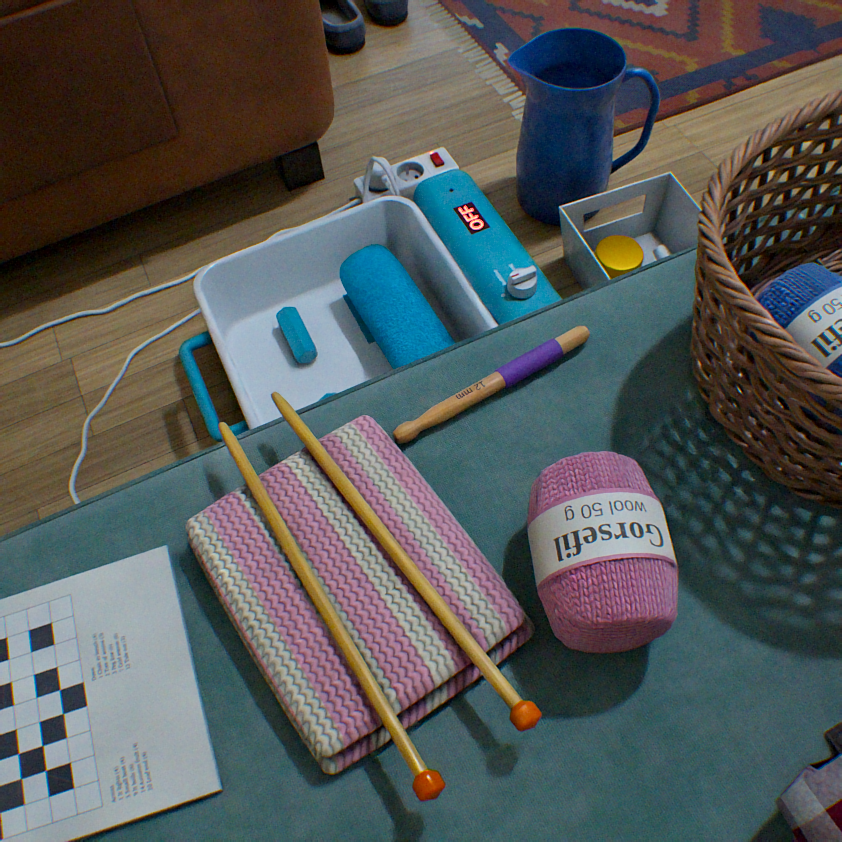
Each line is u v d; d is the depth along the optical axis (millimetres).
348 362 1066
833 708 429
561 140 1063
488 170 1263
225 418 1059
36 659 465
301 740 439
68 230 1102
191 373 960
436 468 521
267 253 1038
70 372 1114
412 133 1318
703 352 500
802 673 439
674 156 1258
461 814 415
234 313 1097
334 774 429
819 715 427
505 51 1410
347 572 458
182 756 433
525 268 962
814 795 356
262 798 425
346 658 428
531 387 548
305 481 490
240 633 462
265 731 443
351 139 1320
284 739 440
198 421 1060
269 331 1100
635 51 1392
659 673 445
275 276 1076
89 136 987
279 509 481
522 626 452
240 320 1110
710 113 1306
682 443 518
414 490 483
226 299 1069
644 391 540
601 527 413
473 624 440
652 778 418
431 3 1503
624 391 541
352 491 476
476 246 984
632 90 1337
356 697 424
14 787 428
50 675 459
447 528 470
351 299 1058
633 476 438
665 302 578
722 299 436
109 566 492
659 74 1356
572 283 1138
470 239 991
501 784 421
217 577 465
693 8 1451
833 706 429
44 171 997
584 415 533
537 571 435
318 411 556
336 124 1341
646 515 421
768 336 404
